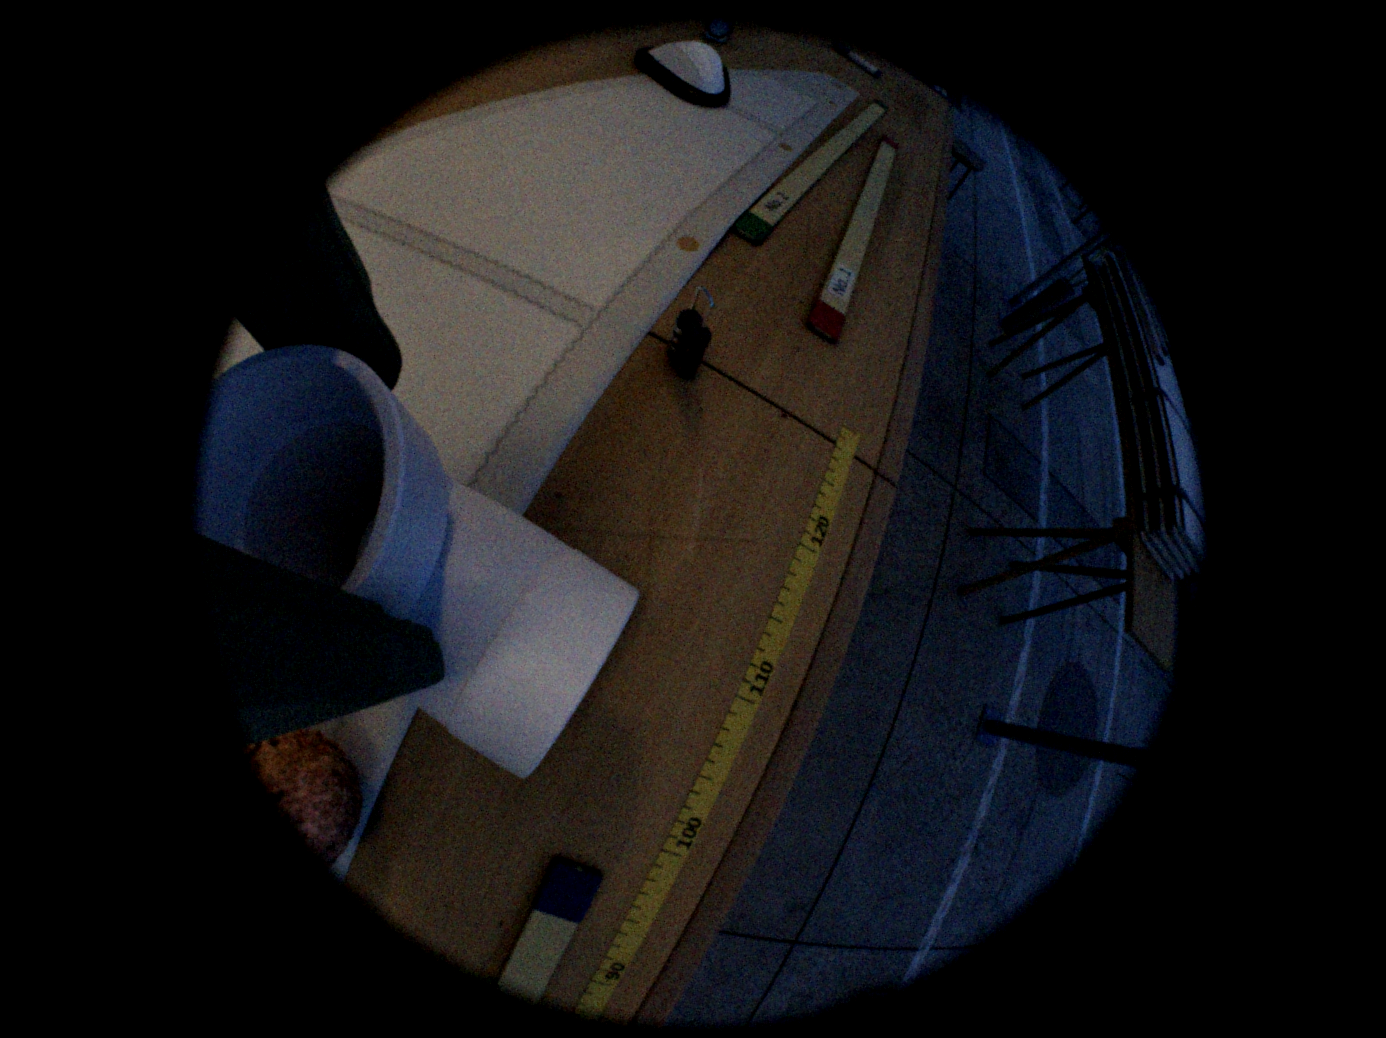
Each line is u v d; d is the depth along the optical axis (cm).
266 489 7.6
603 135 28.0
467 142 24.1
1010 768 119.3
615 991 14.8
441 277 21.2
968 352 162.5
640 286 24.8
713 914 17.4
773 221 29.4
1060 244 274.9
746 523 23.0
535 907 14.8
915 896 98.4
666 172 28.6
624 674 19.5
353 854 13.3
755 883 88.5
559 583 9.6
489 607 8.4
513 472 20.1
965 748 115.2
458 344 20.6
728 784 19.5
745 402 24.8
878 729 108.0
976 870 106.3
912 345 31.3
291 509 8.7
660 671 20.0
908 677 115.3
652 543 21.3
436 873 14.4
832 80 46.3
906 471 131.8
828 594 23.5
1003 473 149.4
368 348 7.8
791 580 23.0
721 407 24.3
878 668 112.2
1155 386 78.2
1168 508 67.9
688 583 21.4
